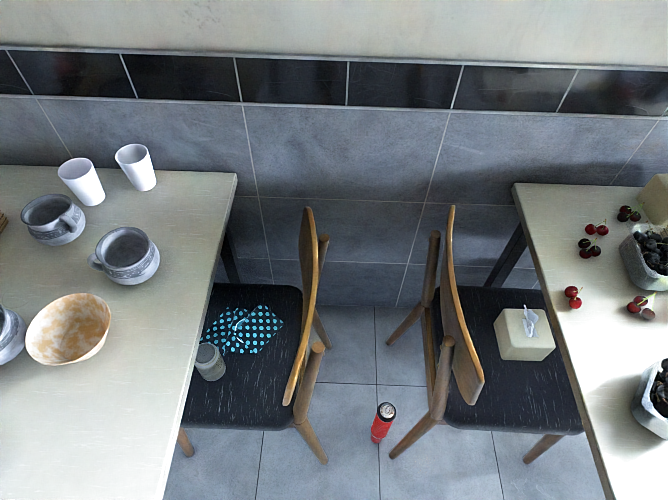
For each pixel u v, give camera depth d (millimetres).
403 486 1384
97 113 1051
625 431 790
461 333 844
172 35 897
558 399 1106
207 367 1035
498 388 1120
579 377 851
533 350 1111
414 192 1235
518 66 915
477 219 1321
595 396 829
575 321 926
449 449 1454
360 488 1379
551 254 1035
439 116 1026
